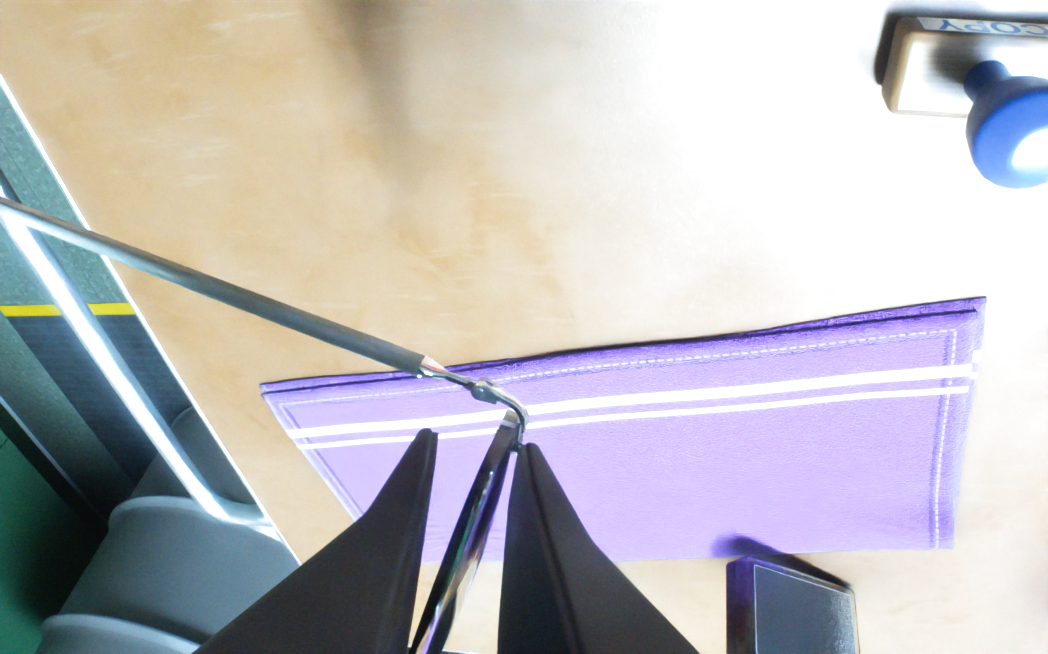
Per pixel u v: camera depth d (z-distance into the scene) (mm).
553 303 333
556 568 84
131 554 1389
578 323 338
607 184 288
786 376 332
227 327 385
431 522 468
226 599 1346
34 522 1910
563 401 370
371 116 287
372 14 259
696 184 281
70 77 298
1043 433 331
